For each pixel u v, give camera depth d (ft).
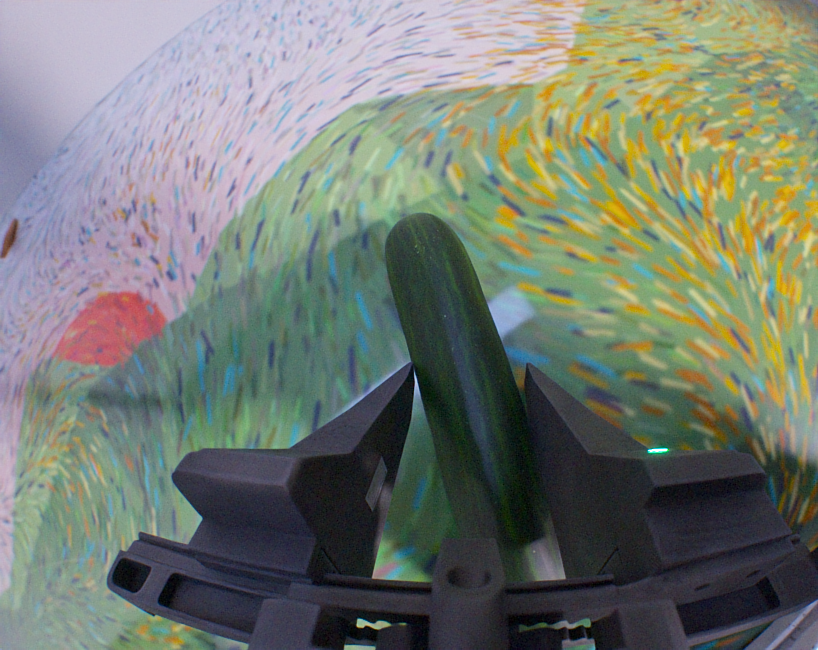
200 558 0.172
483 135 0.547
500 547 0.335
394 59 0.599
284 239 0.542
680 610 0.172
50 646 0.451
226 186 0.576
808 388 0.447
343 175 0.554
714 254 0.491
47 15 0.428
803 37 0.573
